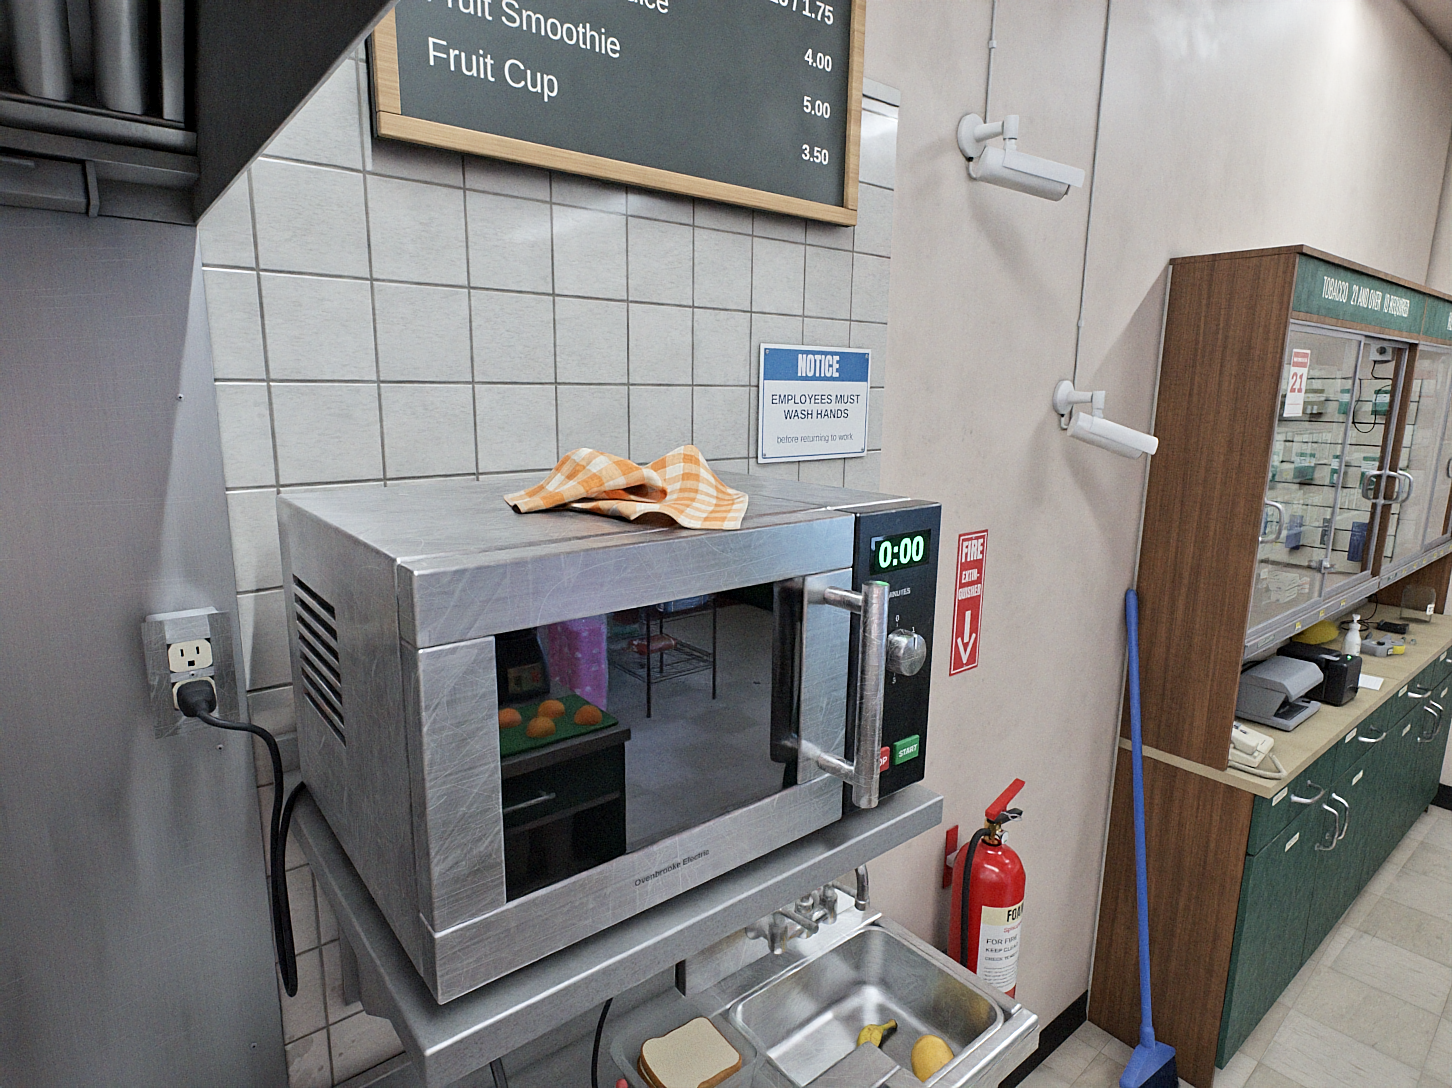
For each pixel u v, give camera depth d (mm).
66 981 790
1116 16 1682
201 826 843
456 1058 525
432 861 508
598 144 985
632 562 568
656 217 1074
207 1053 882
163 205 743
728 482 908
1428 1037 2346
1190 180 1999
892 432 1442
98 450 742
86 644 759
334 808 716
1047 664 1928
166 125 674
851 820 791
